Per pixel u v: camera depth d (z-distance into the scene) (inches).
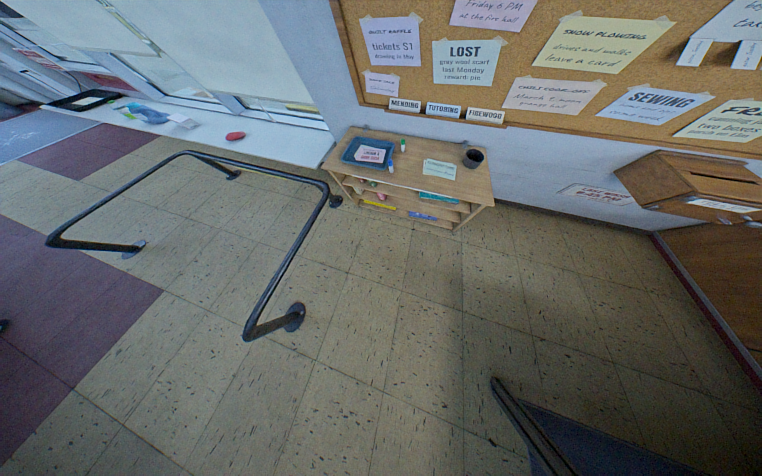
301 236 33.40
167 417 27.96
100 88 72.22
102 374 31.11
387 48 23.07
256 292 38.89
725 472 24.28
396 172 30.52
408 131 36.85
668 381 29.71
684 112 20.34
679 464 21.73
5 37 56.18
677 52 16.51
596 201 39.97
